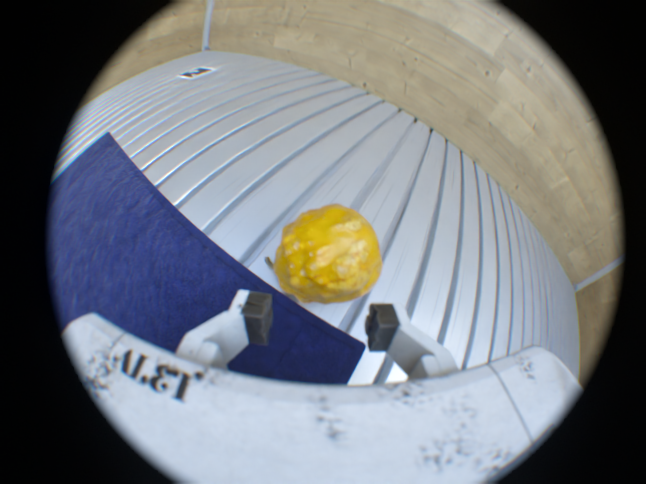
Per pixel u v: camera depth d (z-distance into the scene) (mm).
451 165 363
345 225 111
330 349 141
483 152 411
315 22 333
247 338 77
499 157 392
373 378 140
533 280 286
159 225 142
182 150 193
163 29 243
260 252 167
